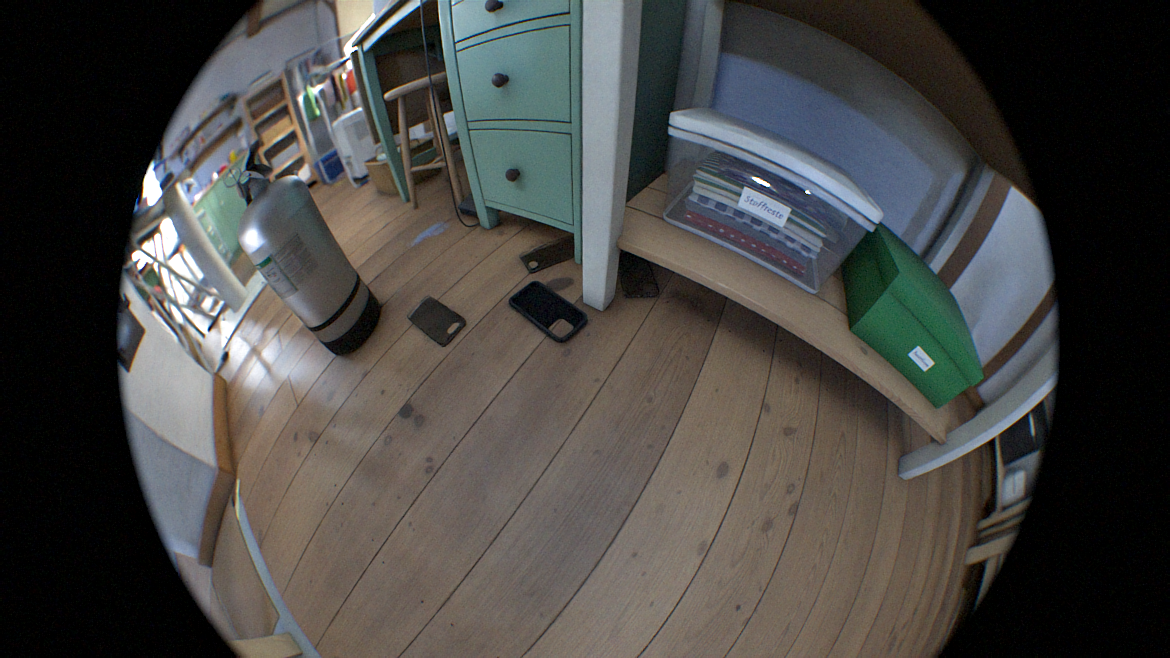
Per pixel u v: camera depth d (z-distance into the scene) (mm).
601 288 493
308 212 274
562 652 210
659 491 358
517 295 561
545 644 218
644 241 424
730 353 493
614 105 234
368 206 924
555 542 315
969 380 134
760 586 250
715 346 502
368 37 268
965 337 147
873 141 319
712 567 283
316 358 466
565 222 557
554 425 417
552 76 304
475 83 359
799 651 144
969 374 133
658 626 234
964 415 306
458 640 203
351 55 308
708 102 520
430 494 340
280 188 197
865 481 315
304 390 414
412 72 559
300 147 1288
